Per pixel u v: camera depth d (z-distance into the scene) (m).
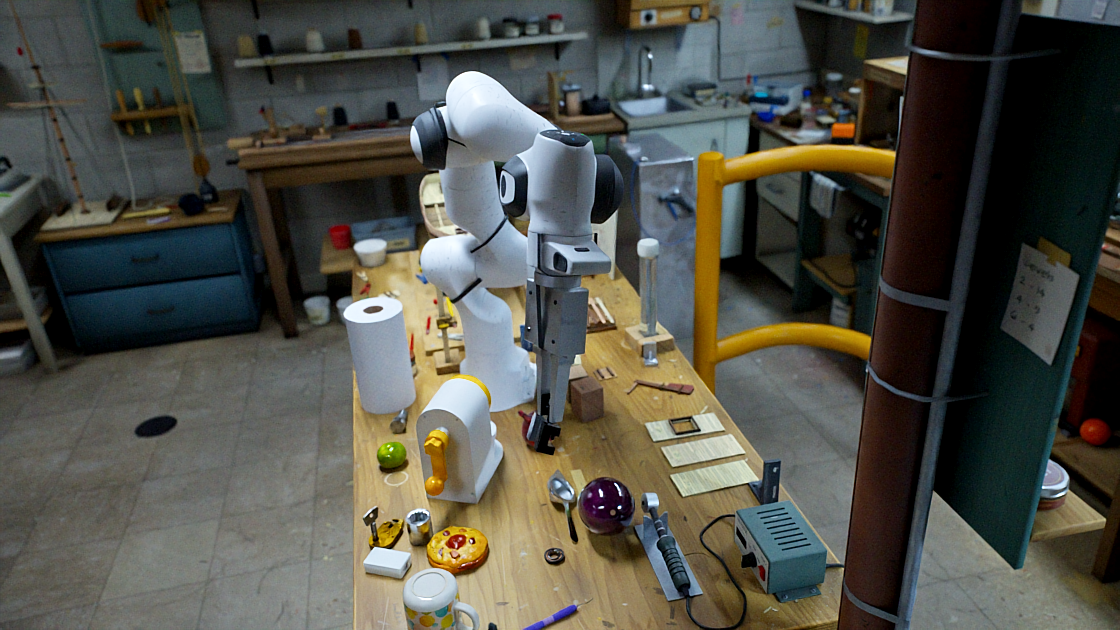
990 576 2.461
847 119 3.621
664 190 3.507
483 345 1.821
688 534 1.492
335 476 3.042
